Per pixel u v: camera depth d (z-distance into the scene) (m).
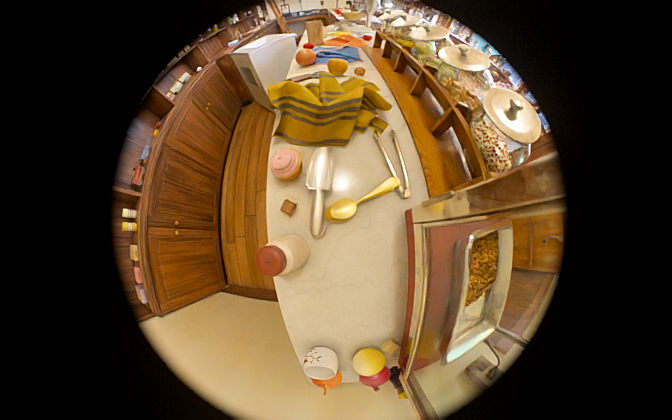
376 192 0.255
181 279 0.489
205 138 0.768
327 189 0.245
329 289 0.254
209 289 0.752
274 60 0.619
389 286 0.255
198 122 0.616
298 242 0.227
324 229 0.251
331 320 0.246
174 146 0.441
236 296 0.874
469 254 0.144
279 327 0.570
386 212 0.270
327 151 0.270
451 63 0.097
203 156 0.801
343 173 0.277
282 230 0.264
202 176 0.824
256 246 1.136
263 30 0.673
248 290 1.018
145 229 0.262
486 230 0.148
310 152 0.281
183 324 0.282
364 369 0.167
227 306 0.671
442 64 0.179
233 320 0.528
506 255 0.158
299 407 0.119
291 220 0.266
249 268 1.112
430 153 0.274
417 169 0.281
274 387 0.177
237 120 1.279
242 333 0.437
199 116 0.601
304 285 0.254
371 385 0.158
